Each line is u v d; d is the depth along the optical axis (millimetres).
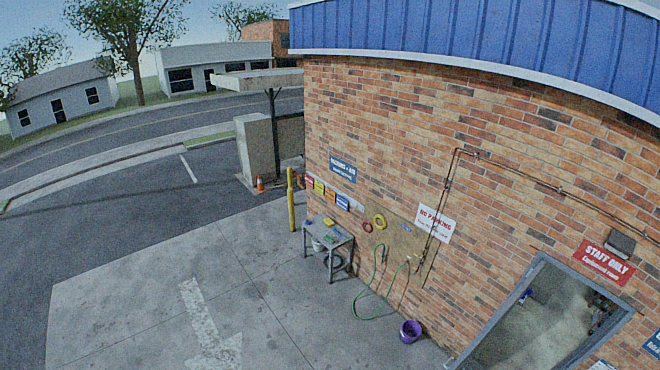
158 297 3551
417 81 2141
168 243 4628
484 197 2003
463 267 2393
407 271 3070
